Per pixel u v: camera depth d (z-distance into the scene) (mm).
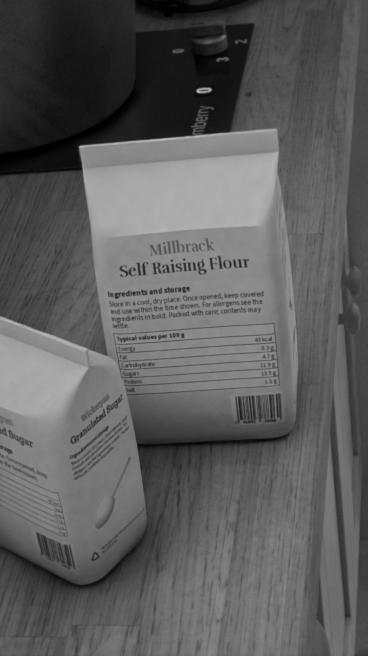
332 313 1002
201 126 1271
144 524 819
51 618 788
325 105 1278
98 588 802
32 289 1087
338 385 1590
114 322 845
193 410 876
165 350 852
